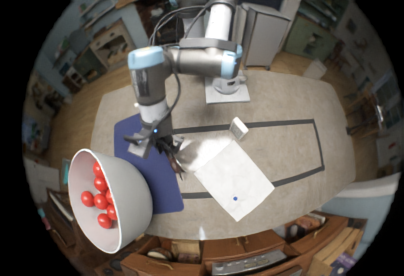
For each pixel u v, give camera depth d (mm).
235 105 510
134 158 437
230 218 372
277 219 359
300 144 453
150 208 288
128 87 563
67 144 1171
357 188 383
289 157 437
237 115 495
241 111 501
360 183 399
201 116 495
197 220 370
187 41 190
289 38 1393
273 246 457
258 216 369
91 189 263
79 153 193
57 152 1092
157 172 422
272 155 442
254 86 543
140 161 434
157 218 366
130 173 278
